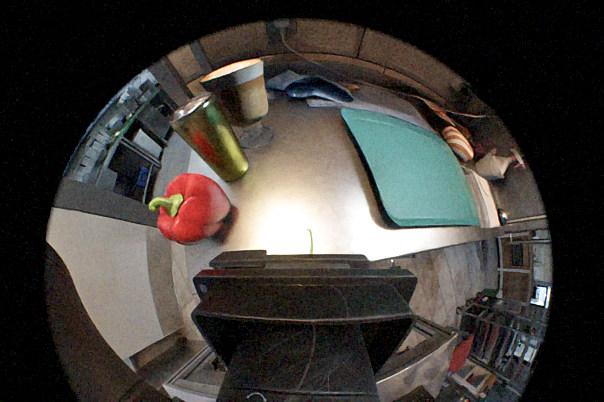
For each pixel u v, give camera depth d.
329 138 0.172
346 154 0.174
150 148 0.710
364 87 0.148
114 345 0.310
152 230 0.835
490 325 0.537
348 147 0.173
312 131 0.171
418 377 0.203
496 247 1.004
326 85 0.134
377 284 0.053
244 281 0.056
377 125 0.163
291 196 0.180
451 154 0.149
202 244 0.185
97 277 0.279
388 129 0.163
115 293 0.428
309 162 0.176
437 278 1.076
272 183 0.179
